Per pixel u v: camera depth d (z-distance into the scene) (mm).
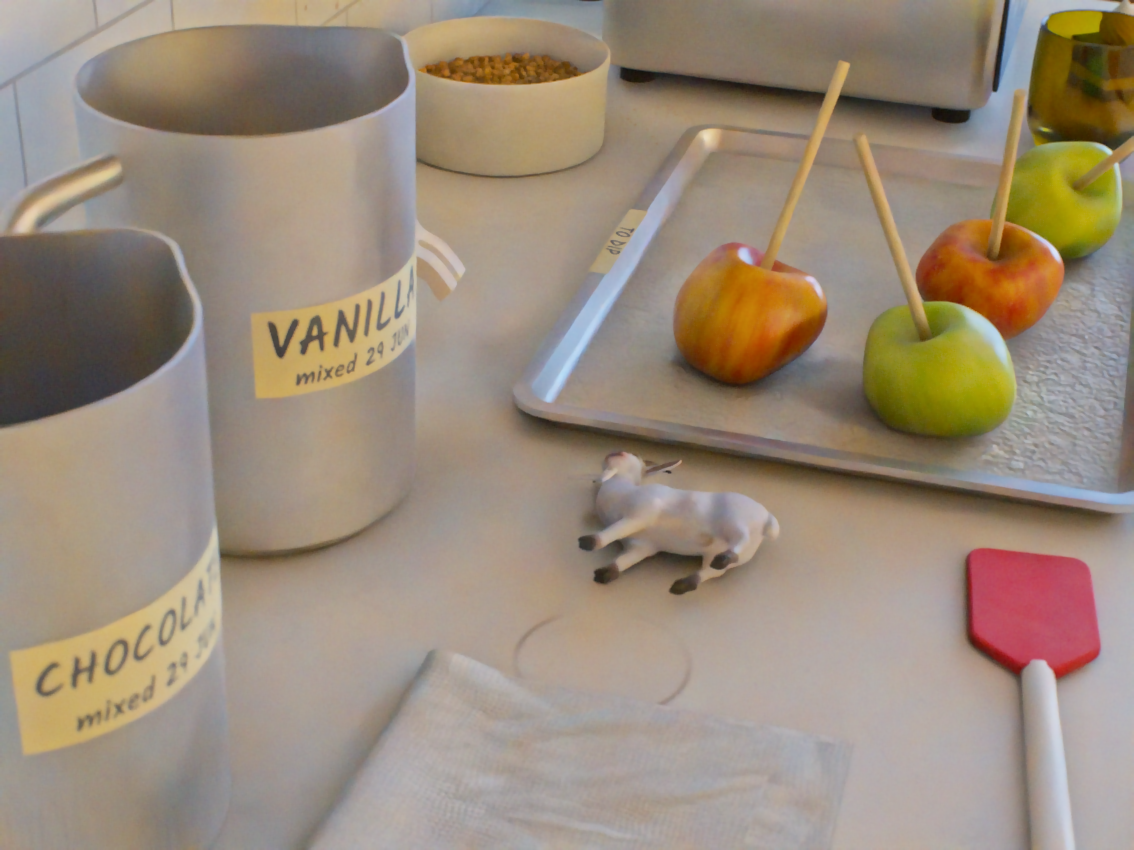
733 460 892
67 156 928
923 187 1182
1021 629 770
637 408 927
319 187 732
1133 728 726
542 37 1271
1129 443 908
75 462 535
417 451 892
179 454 570
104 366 657
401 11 1320
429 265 944
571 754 697
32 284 640
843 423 920
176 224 732
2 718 564
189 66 827
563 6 1494
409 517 842
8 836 586
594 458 890
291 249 739
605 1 1318
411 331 814
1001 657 756
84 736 578
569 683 741
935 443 905
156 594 577
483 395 941
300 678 739
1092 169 1062
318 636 763
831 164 1210
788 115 1295
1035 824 668
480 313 1020
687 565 815
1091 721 729
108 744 585
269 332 753
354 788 666
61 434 528
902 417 890
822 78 1290
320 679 739
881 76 1277
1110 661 763
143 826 609
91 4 925
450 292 949
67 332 649
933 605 794
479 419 920
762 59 1296
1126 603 799
